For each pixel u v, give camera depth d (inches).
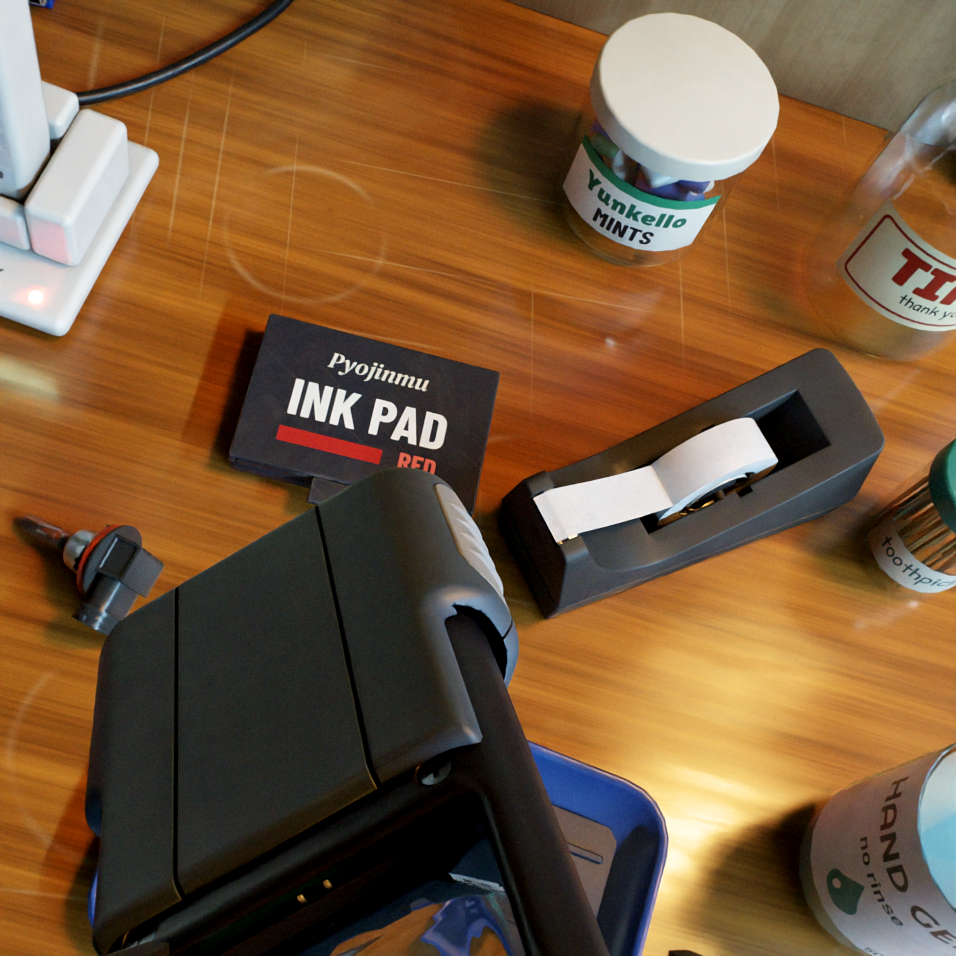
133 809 4.51
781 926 18.77
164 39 22.99
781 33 24.32
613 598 20.36
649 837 18.43
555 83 24.55
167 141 22.11
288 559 5.40
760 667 20.42
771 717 20.10
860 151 25.53
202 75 22.84
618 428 21.68
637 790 18.50
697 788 19.37
